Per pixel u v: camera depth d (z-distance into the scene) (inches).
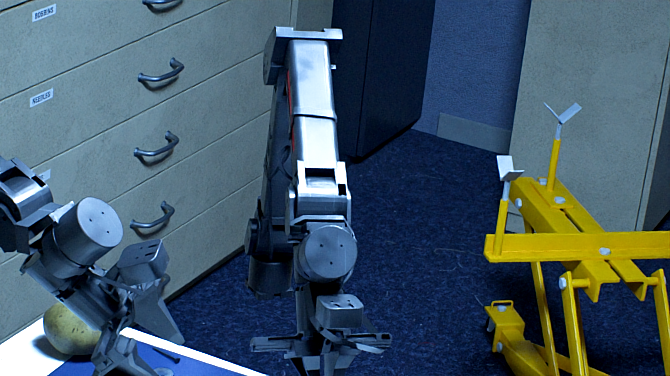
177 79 142.55
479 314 160.37
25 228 68.70
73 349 82.47
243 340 151.09
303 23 176.71
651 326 161.45
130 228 142.01
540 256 128.92
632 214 171.57
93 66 129.66
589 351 155.45
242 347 149.86
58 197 130.11
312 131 78.63
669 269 174.10
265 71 84.48
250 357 148.31
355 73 185.86
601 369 152.40
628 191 170.95
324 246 74.02
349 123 188.32
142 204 142.82
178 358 83.85
